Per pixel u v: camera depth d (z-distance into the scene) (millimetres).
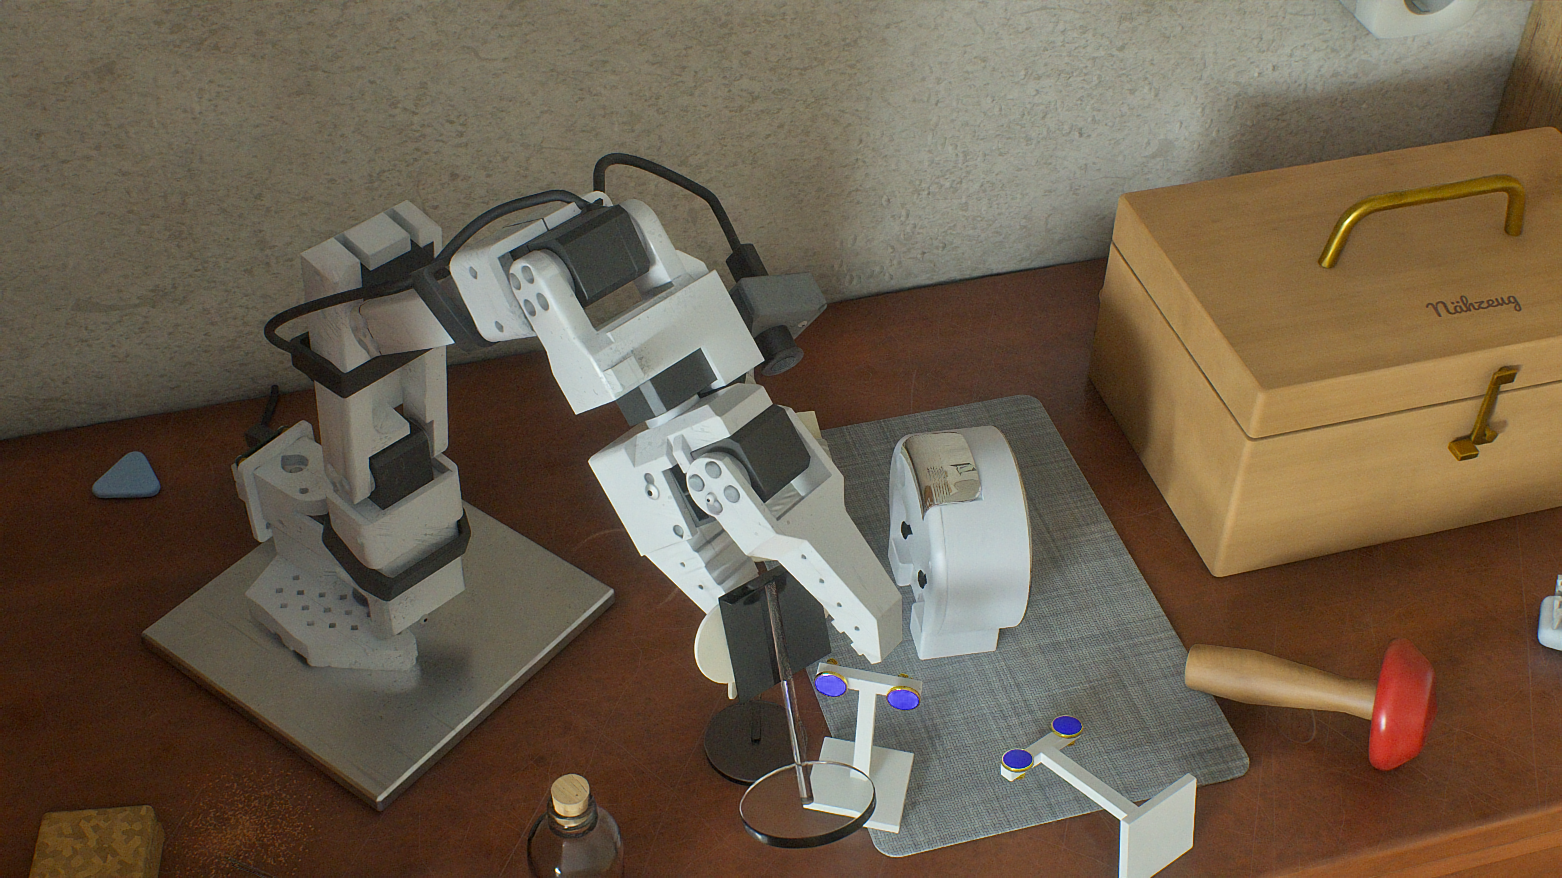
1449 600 969
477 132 996
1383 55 1140
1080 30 1063
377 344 727
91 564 967
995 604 891
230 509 999
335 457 808
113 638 931
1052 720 889
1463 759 894
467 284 642
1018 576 883
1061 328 1126
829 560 616
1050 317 1134
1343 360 909
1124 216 1004
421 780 871
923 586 906
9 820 850
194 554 974
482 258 627
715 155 1050
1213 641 945
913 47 1039
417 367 800
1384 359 910
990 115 1086
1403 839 859
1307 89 1141
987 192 1124
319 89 953
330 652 899
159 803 859
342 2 925
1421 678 857
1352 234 985
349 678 902
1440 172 1029
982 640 928
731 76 1018
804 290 684
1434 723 909
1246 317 932
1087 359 1106
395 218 748
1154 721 905
